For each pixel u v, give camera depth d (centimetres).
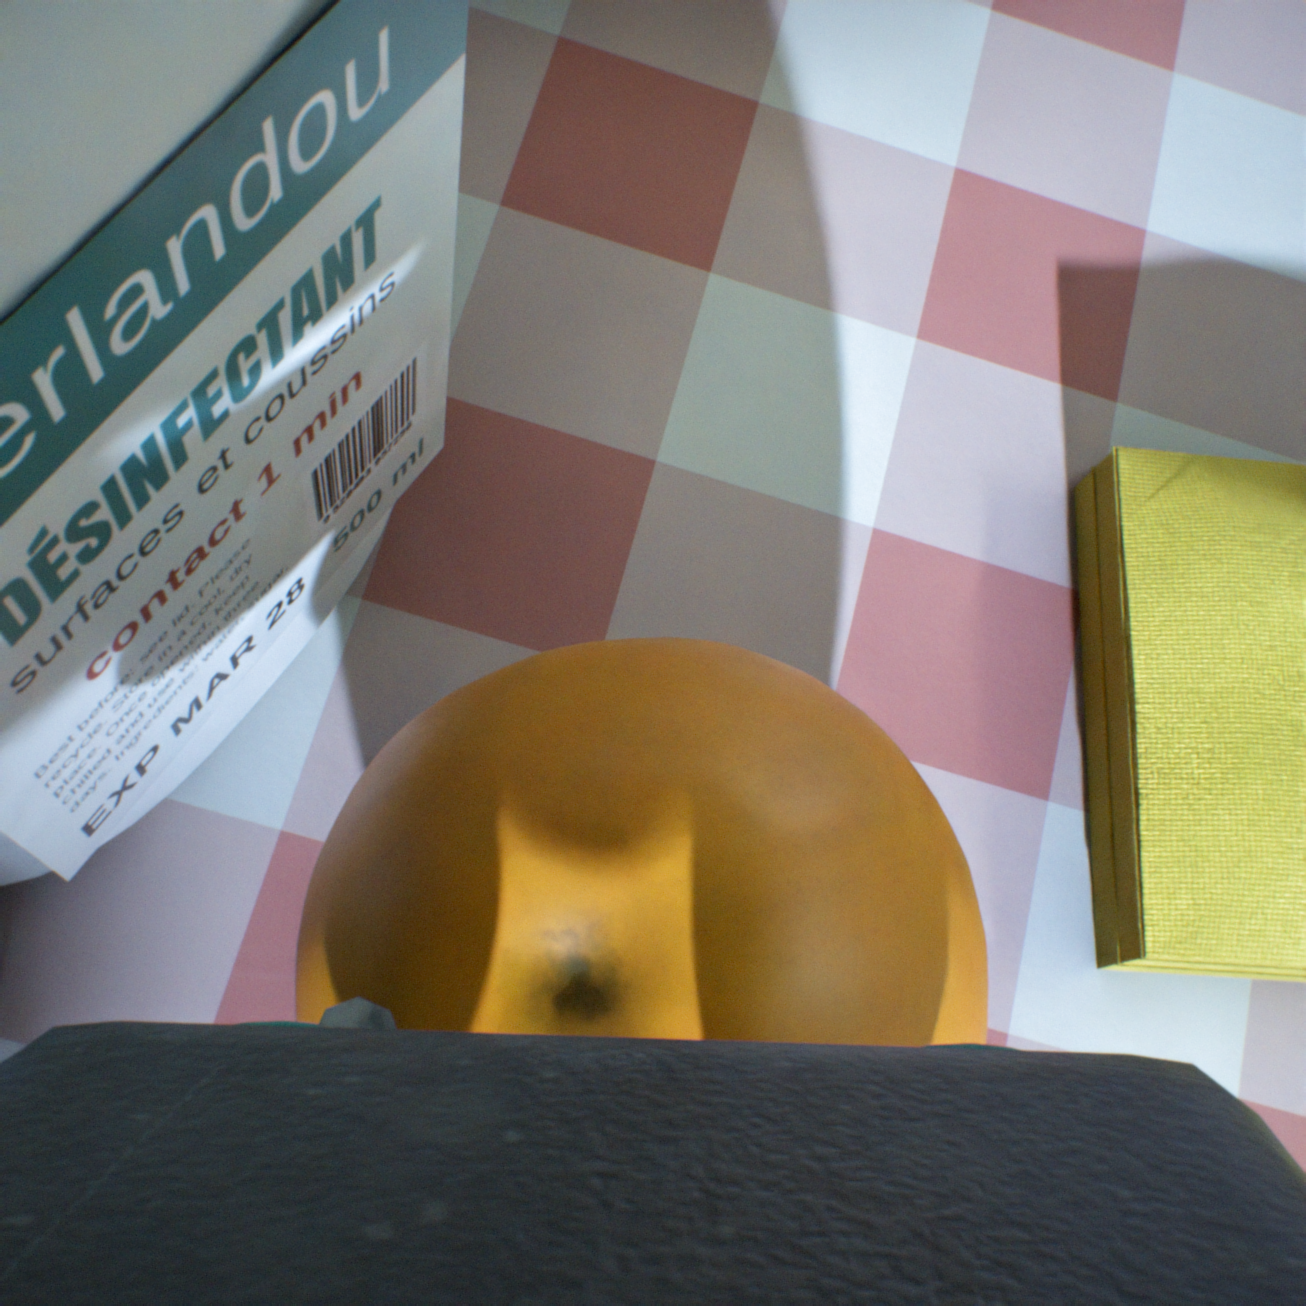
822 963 12.4
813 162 22.8
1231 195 24.0
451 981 12.5
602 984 12.4
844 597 20.7
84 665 12.6
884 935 12.8
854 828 13.1
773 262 22.2
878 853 13.2
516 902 12.5
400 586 19.7
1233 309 23.3
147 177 8.9
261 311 11.3
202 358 10.9
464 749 13.4
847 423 21.6
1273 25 25.2
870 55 23.6
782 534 20.9
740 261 22.1
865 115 23.2
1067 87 24.1
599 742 13.0
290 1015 17.9
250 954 18.0
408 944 12.7
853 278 22.3
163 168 9.0
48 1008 17.4
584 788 12.7
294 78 9.6
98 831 15.8
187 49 8.5
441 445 18.1
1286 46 25.1
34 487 9.9
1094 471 21.2
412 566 19.8
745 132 22.8
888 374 21.9
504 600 19.9
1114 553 20.4
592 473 20.6
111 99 8.2
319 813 18.6
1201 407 22.7
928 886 13.5
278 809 18.6
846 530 21.1
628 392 21.1
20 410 9.2
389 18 10.2
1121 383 22.6
